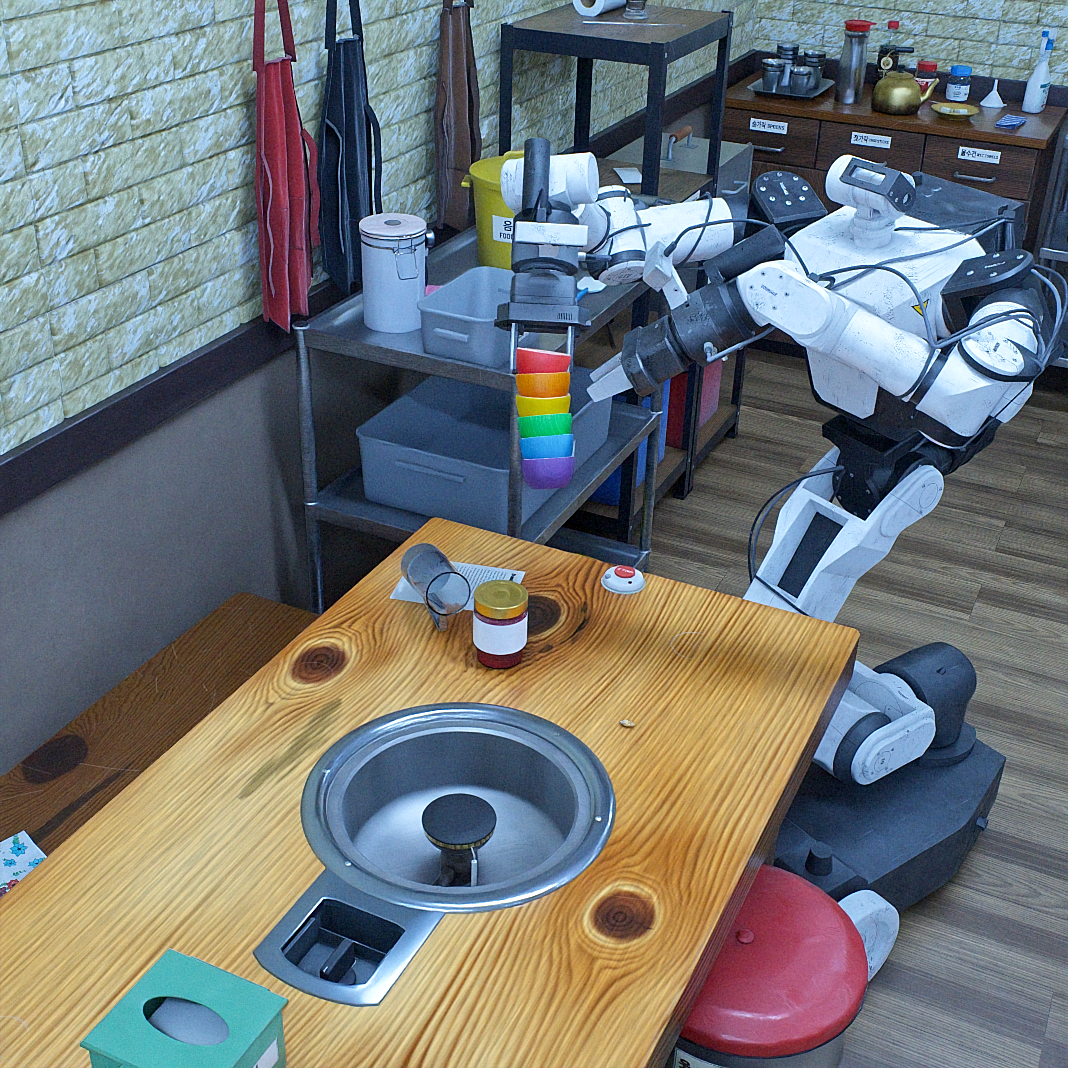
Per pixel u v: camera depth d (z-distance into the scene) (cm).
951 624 336.0
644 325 320.8
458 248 289.8
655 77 292.9
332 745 175.5
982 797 255.2
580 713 183.5
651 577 213.5
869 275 194.1
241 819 163.9
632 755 176.2
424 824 168.4
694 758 176.1
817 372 211.2
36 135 192.9
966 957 243.9
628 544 320.7
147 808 165.1
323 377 276.6
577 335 181.4
